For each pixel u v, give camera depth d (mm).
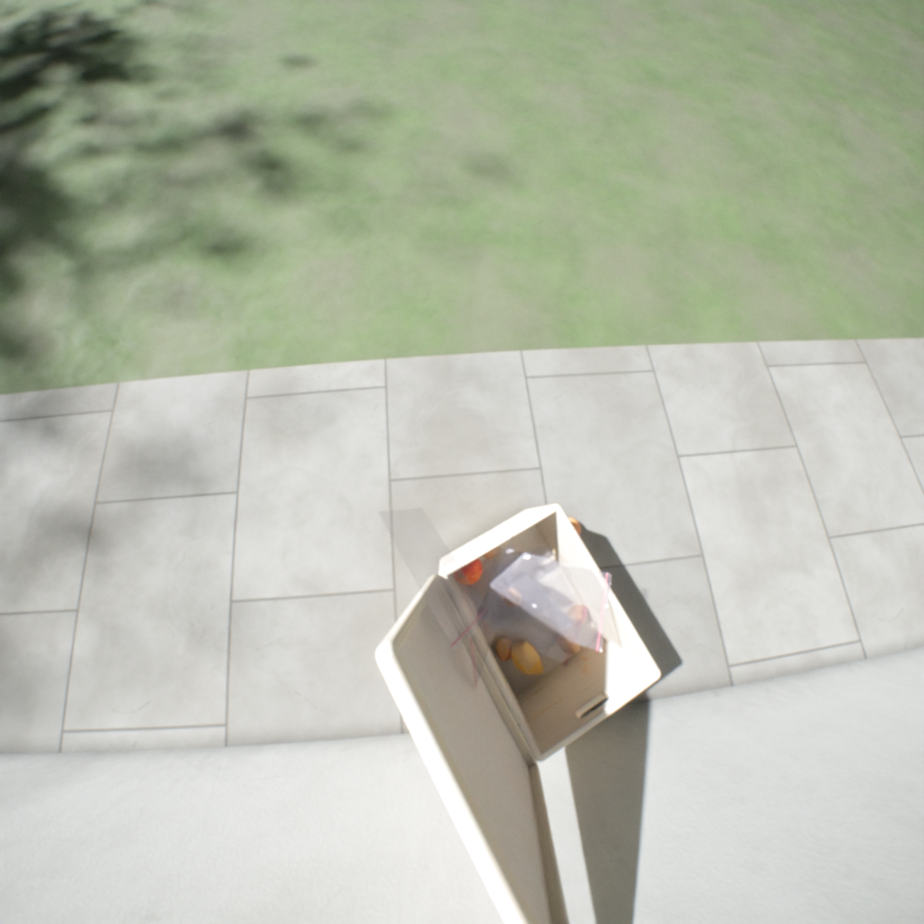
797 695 642
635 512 818
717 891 322
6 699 659
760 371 942
